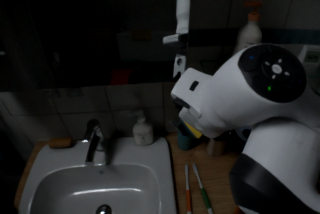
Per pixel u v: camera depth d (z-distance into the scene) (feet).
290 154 0.603
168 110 2.378
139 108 2.294
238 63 0.614
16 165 2.682
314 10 1.814
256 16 1.487
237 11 1.722
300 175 0.565
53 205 1.955
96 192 2.225
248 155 0.694
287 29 1.919
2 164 2.639
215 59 2.014
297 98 0.554
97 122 2.040
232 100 0.643
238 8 1.706
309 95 0.601
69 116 2.198
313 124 0.631
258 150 0.670
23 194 1.692
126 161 2.155
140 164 2.136
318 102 0.652
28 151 2.498
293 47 2.067
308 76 1.790
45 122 2.202
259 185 0.576
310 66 1.908
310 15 1.845
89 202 2.125
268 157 0.626
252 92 0.559
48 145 2.249
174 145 2.445
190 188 1.992
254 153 0.675
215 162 2.260
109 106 2.204
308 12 1.820
